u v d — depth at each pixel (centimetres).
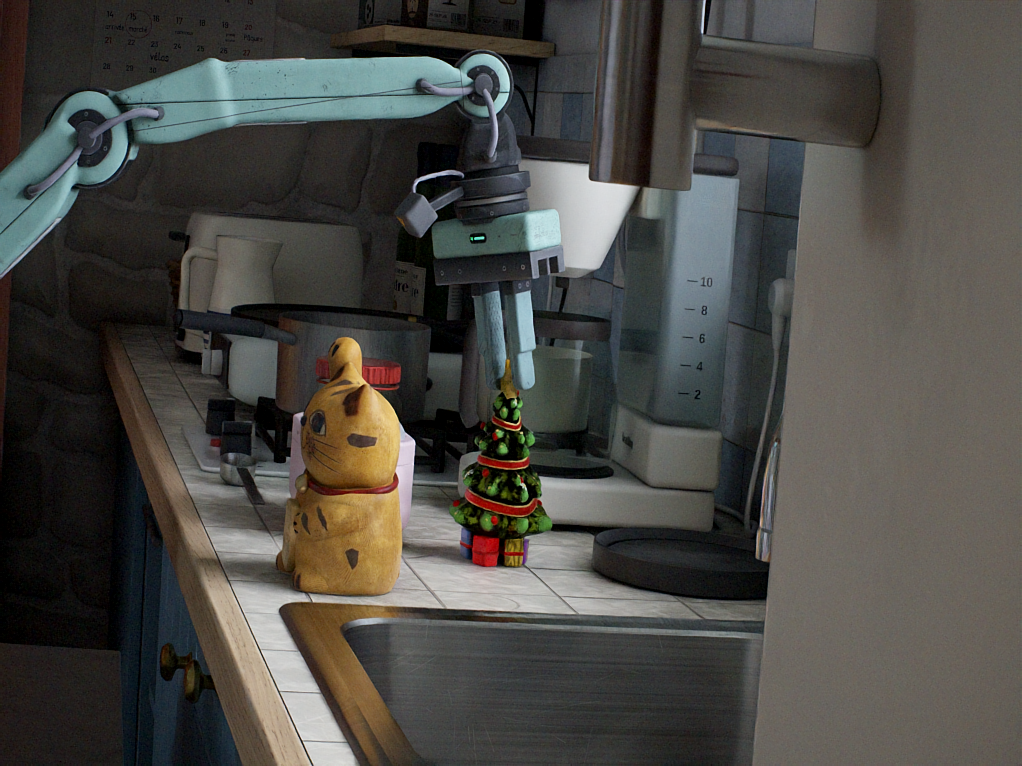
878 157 44.5
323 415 166.6
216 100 177.8
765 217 221.0
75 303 355.9
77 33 351.4
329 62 178.9
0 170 305.6
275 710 132.1
